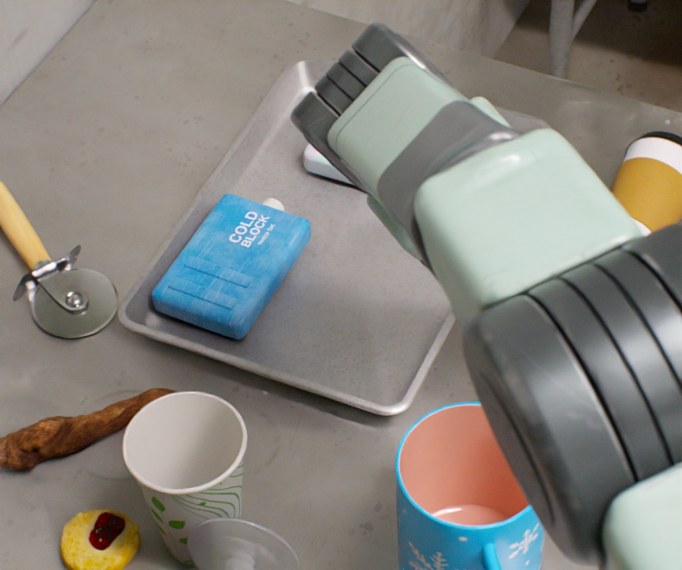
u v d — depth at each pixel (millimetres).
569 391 534
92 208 1321
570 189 617
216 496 1022
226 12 1481
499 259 601
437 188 640
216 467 1097
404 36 1447
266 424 1168
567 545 561
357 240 1282
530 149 637
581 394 534
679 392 534
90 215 1316
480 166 634
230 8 1484
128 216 1313
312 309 1237
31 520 1122
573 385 535
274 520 1113
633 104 1375
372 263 1265
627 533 532
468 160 644
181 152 1360
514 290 588
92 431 1149
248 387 1191
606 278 559
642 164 1242
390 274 1257
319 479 1134
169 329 1230
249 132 1337
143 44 1456
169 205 1320
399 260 1266
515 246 603
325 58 1432
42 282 1255
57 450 1145
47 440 1136
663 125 1356
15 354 1222
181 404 1058
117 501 1130
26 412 1185
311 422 1168
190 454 1091
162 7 1489
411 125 732
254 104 1396
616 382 534
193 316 1213
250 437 1161
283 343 1216
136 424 1042
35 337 1232
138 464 1052
